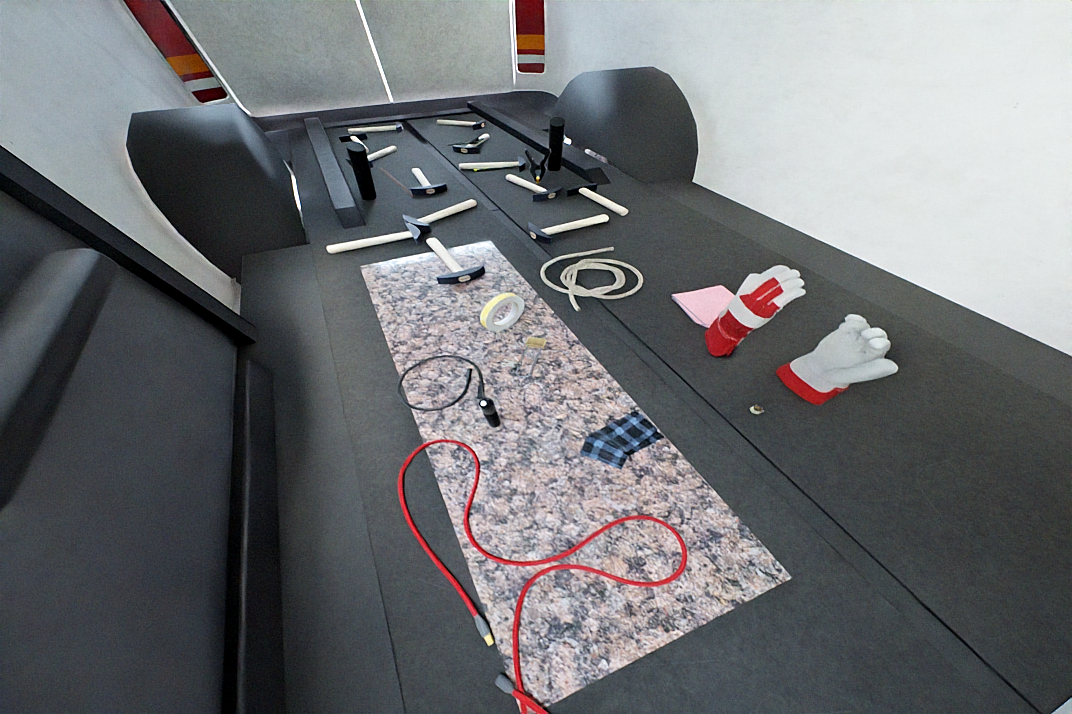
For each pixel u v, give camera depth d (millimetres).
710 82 1276
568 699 396
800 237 1086
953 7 743
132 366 485
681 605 452
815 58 990
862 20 871
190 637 385
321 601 467
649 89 1320
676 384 705
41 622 285
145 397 480
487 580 474
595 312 859
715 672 409
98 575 335
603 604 454
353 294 910
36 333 336
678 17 1258
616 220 1163
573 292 887
